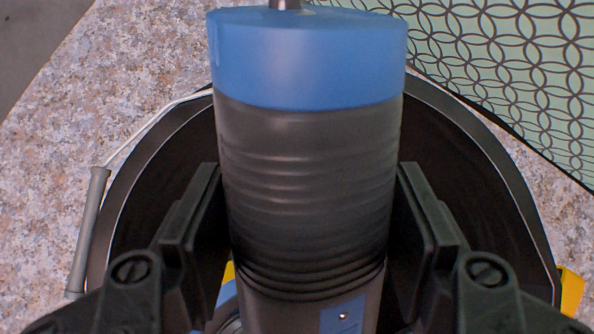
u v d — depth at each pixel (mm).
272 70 68
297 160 75
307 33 65
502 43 375
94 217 234
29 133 520
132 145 514
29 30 1549
